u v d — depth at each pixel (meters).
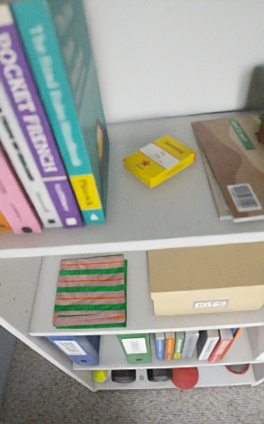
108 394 1.177
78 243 0.333
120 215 0.353
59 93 0.221
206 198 0.354
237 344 0.858
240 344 0.857
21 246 0.340
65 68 0.210
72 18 0.248
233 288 0.476
